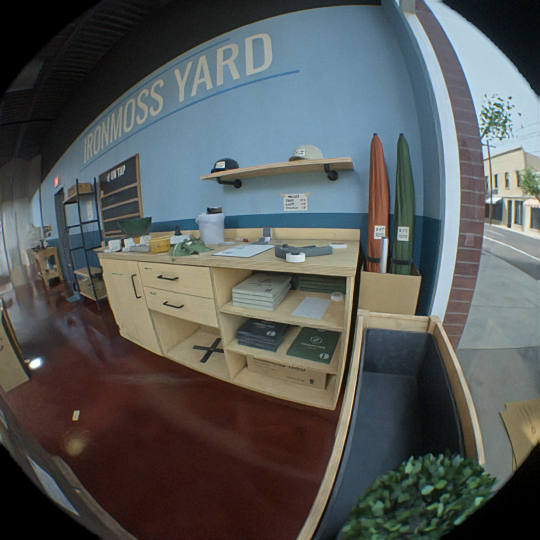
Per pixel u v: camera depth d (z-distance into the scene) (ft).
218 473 2.442
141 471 2.219
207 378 4.672
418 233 3.733
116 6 2.507
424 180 3.323
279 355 3.619
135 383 4.308
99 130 6.801
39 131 9.678
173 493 1.962
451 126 2.043
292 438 3.108
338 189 4.152
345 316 2.791
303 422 3.428
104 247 7.739
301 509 1.815
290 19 3.086
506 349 3.748
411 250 3.421
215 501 1.942
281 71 3.742
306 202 4.490
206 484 2.222
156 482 2.089
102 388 3.944
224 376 4.249
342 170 4.005
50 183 11.065
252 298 3.574
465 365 3.870
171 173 5.718
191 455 2.728
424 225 3.517
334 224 4.392
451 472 0.338
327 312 3.321
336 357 3.435
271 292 3.458
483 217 2.324
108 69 5.773
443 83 1.819
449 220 2.484
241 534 1.415
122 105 5.883
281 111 4.078
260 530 1.495
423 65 1.914
